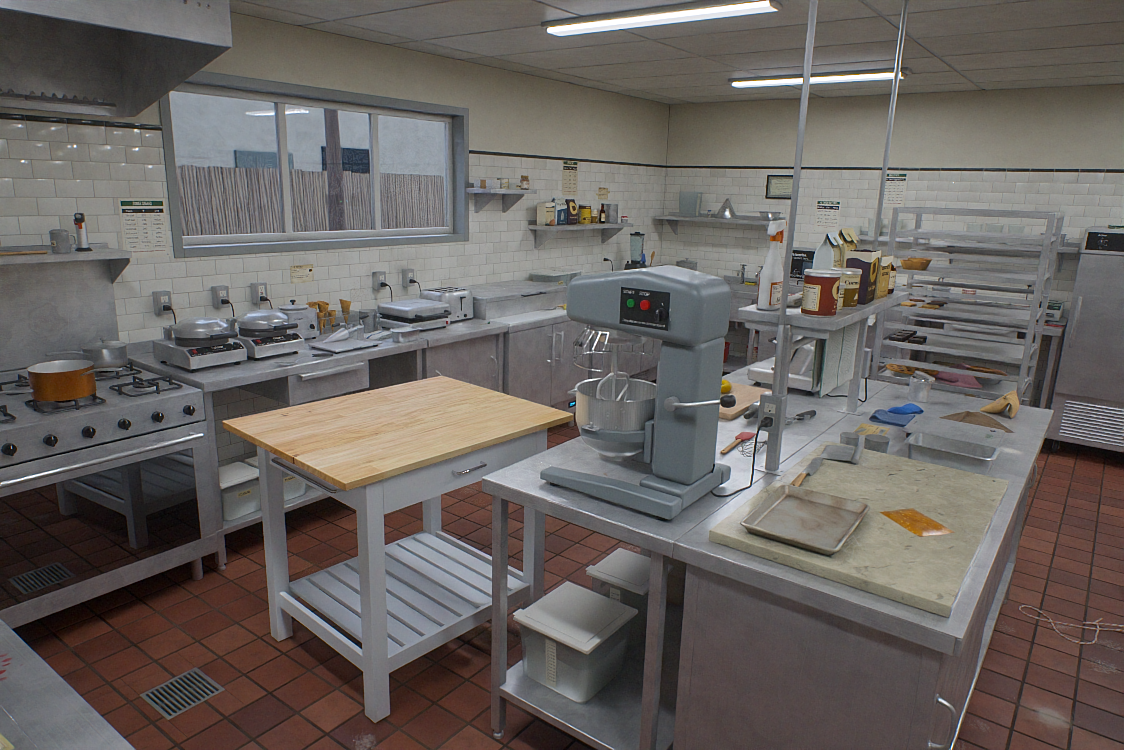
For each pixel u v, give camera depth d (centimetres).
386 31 411.8
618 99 655.3
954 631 151.4
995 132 569.9
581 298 208.8
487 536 383.4
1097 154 535.3
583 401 213.5
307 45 410.4
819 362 260.5
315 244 434.3
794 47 423.6
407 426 268.2
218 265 390.6
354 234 468.5
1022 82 526.4
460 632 273.0
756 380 336.1
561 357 513.8
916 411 301.6
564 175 611.4
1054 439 525.7
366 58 442.1
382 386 451.8
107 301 347.1
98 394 303.9
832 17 349.0
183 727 244.7
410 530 387.6
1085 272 492.5
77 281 335.7
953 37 384.9
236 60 380.5
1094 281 490.5
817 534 185.5
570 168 616.3
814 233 664.5
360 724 248.4
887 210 625.1
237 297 402.0
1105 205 537.5
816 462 232.8
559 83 587.5
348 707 256.2
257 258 407.5
